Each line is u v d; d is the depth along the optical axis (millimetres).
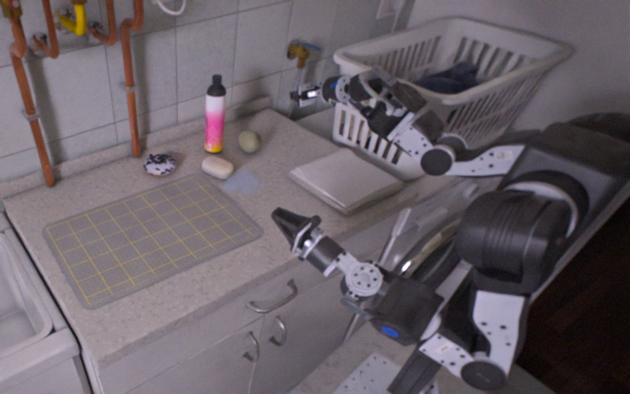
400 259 1359
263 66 1317
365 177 1092
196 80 1217
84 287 877
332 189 1058
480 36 1325
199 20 1109
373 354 1235
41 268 928
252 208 1047
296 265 954
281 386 1534
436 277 1634
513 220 528
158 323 813
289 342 1302
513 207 535
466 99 980
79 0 814
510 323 592
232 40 1200
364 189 1055
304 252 765
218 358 1095
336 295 1272
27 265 986
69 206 1071
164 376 995
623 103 1172
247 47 1242
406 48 1318
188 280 887
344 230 983
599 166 546
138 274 899
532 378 1696
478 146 1295
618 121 643
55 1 905
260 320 1090
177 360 980
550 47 1196
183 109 1254
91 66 1031
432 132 835
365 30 1461
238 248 950
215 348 1049
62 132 1095
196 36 1132
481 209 552
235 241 962
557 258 562
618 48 1138
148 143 1238
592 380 1683
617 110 1187
